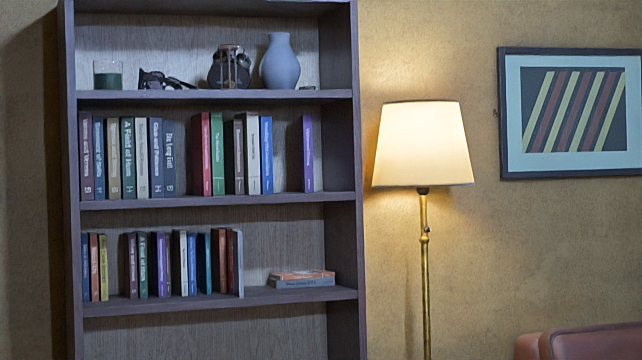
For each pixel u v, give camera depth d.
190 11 2.834
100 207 2.547
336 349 2.949
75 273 2.524
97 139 2.649
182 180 2.894
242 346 2.949
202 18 2.913
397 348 3.121
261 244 2.967
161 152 2.679
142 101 2.688
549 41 3.289
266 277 2.972
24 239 2.776
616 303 3.367
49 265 2.796
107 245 2.828
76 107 2.525
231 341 2.939
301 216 3.006
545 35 3.284
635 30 3.391
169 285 2.745
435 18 3.162
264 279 2.970
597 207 3.344
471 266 3.200
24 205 2.776
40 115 2.789
